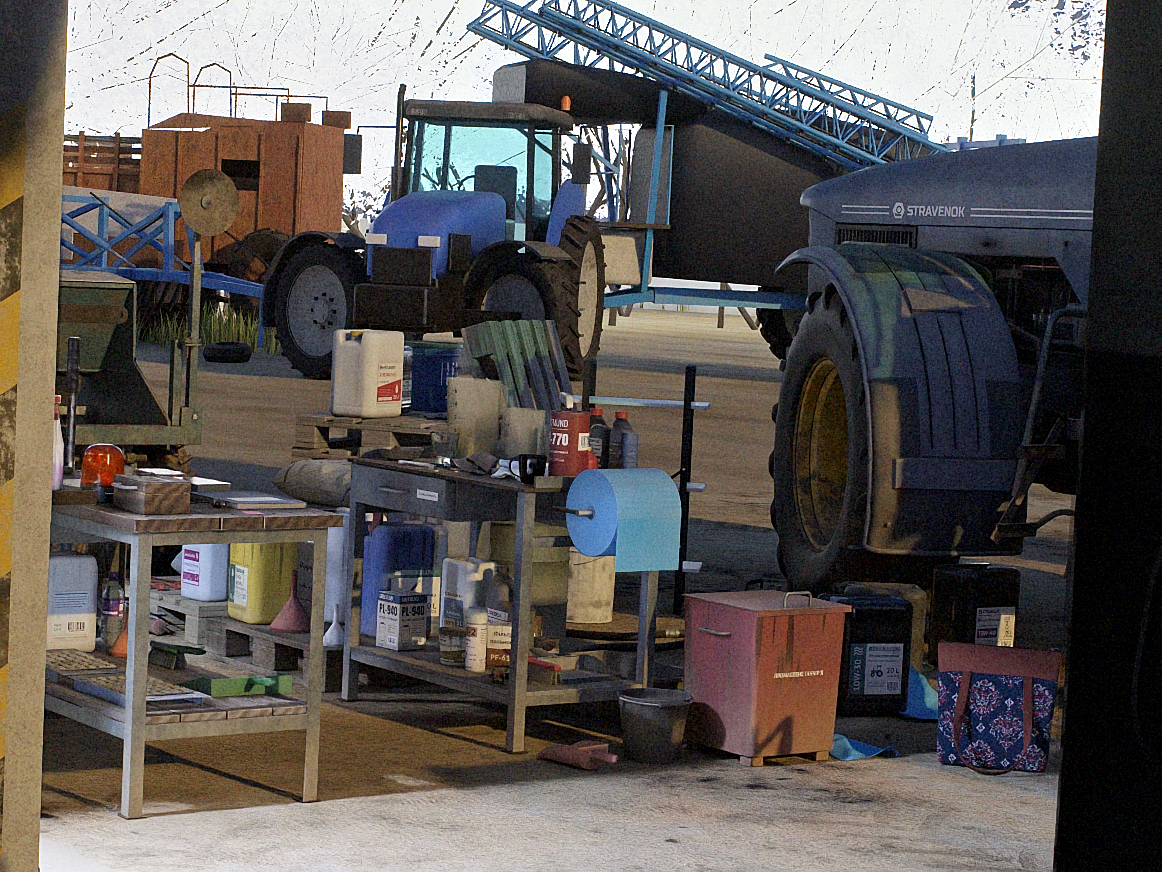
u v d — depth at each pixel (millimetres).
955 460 10246
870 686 8976
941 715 8176
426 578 9284
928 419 10245
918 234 11762
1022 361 11588
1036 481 11440
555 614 10142
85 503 4749
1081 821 2340
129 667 6876
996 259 11657
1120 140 2302
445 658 8491
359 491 8729
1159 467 2268
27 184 4530
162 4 49777
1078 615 2342
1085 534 2335
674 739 7988
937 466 10222
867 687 8973
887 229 11923
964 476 10254
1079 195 10980
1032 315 11601
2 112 4492
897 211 11875
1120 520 2306
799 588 11172
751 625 7952
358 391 11950
